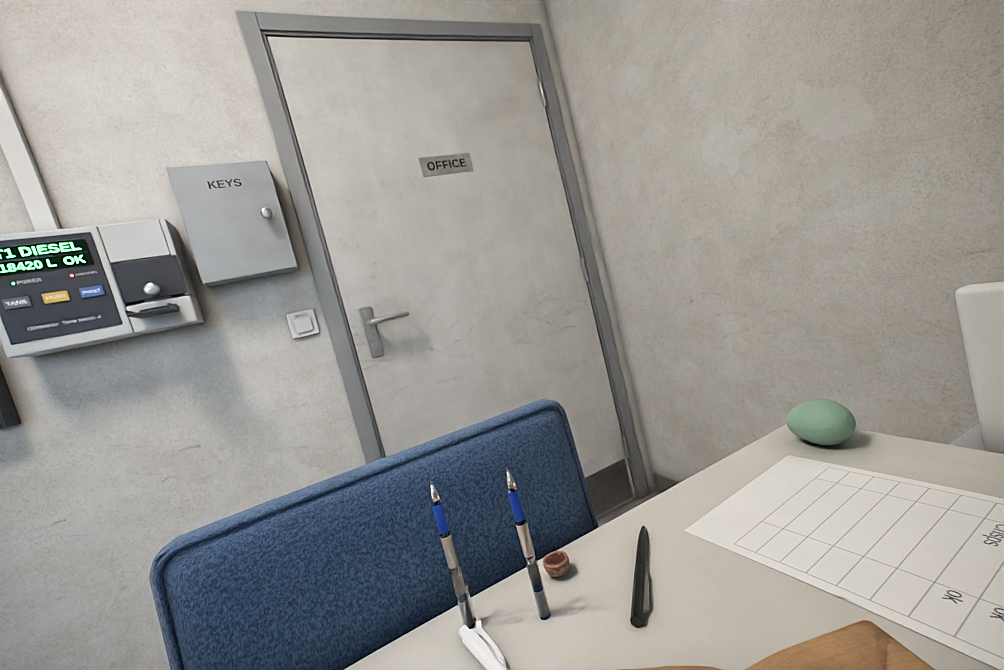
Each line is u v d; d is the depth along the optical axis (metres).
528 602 0.438
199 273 1.360
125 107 1.305
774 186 1.236
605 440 1.962
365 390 1.547
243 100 1.424
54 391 1.224
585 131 1.874
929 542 0.394
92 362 1.255
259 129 1.439
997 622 0.317
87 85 1.275
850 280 1.129
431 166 1.672
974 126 0.884
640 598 0.394
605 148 1.794
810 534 0.434
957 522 0.410
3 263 1.118
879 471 0.510
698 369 1.654
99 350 1.262
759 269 1.337
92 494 1.249
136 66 1.319
